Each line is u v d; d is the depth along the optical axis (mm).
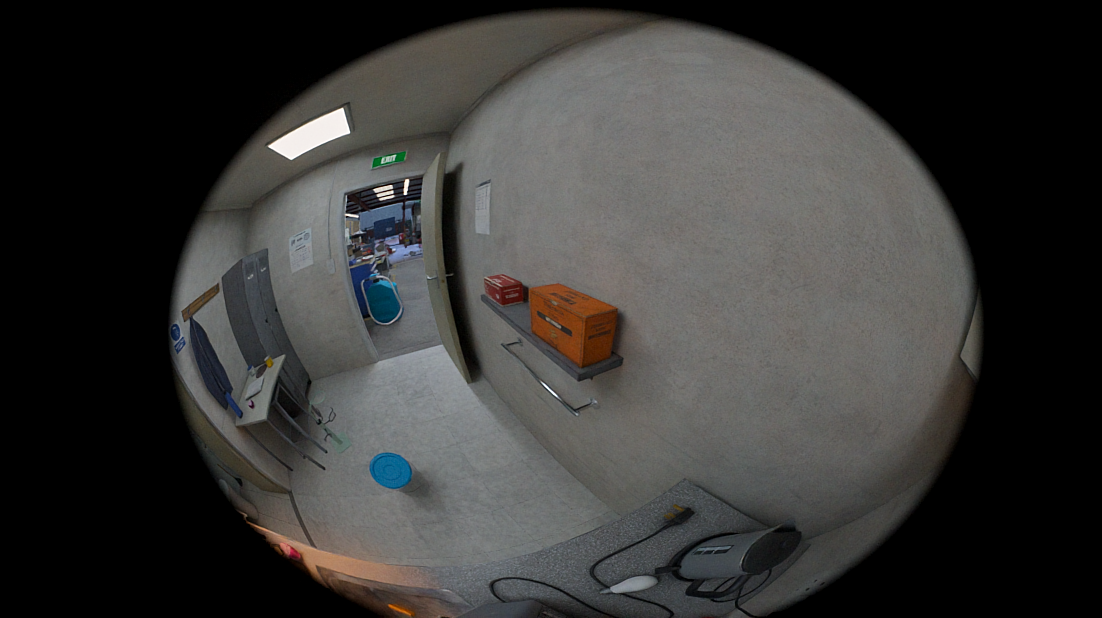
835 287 177
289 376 924
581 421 841
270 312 880
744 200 232
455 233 1454
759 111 85
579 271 575
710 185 258
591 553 253
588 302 502
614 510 975
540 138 476
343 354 1781
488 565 188
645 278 434
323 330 1540
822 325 208
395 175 1239
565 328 509
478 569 167
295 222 793
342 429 1192
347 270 1510
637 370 532
